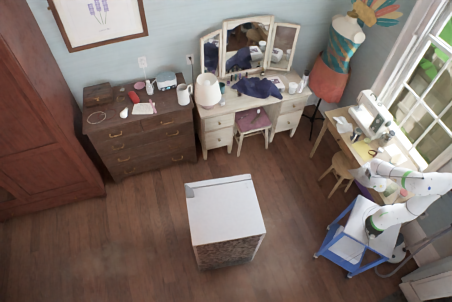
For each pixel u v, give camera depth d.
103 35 2.006
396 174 1.552
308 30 2.661
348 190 2.909
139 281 2.295
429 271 1.998
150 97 2.342
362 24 2.259
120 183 2.862
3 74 1.353
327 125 2.618
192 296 2.247
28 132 1.731
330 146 3.254
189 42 2.352
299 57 2.932
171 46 2.323
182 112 2.325
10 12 1.341
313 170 3.047
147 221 2.633
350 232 1.845
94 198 2.743
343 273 2.388
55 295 2.161
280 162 3.095
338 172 2.505
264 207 2.770
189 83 2.731
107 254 2.416
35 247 2.395
